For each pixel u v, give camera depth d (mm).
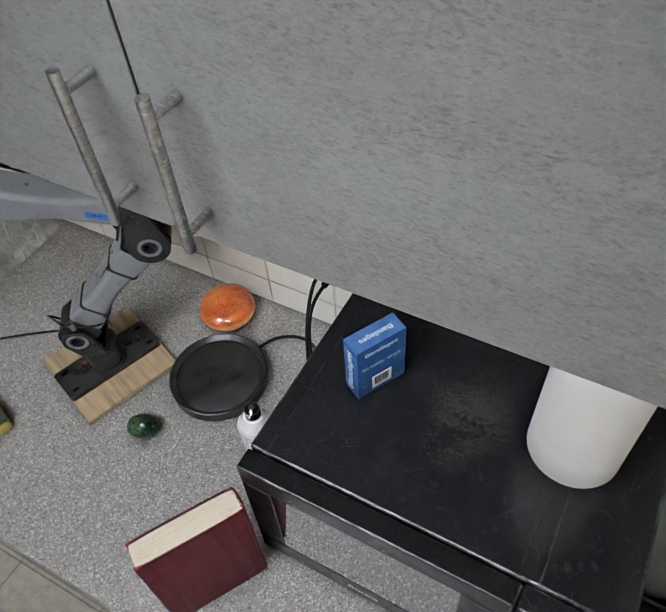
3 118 708
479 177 455
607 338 505
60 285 1411
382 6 399
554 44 365
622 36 345
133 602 988
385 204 518
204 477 1110
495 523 752
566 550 729
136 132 611
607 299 477
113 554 1036
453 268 533
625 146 387
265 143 536
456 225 497
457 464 800
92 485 1112
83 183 724
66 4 534
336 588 985
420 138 455
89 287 1096
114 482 1113
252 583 996
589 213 432
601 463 722
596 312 491
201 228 673
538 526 747
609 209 422
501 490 776
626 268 449
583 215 435
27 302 1384
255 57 476
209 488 1097
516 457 802
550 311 514
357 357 791
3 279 1429
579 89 376
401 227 528
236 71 495
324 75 457
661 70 348
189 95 539
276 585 992
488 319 556
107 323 1220
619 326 490
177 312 1345
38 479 1125
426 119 442
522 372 879
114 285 1073
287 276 1259
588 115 384
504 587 710
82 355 1177
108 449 1154
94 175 617
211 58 498
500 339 568
